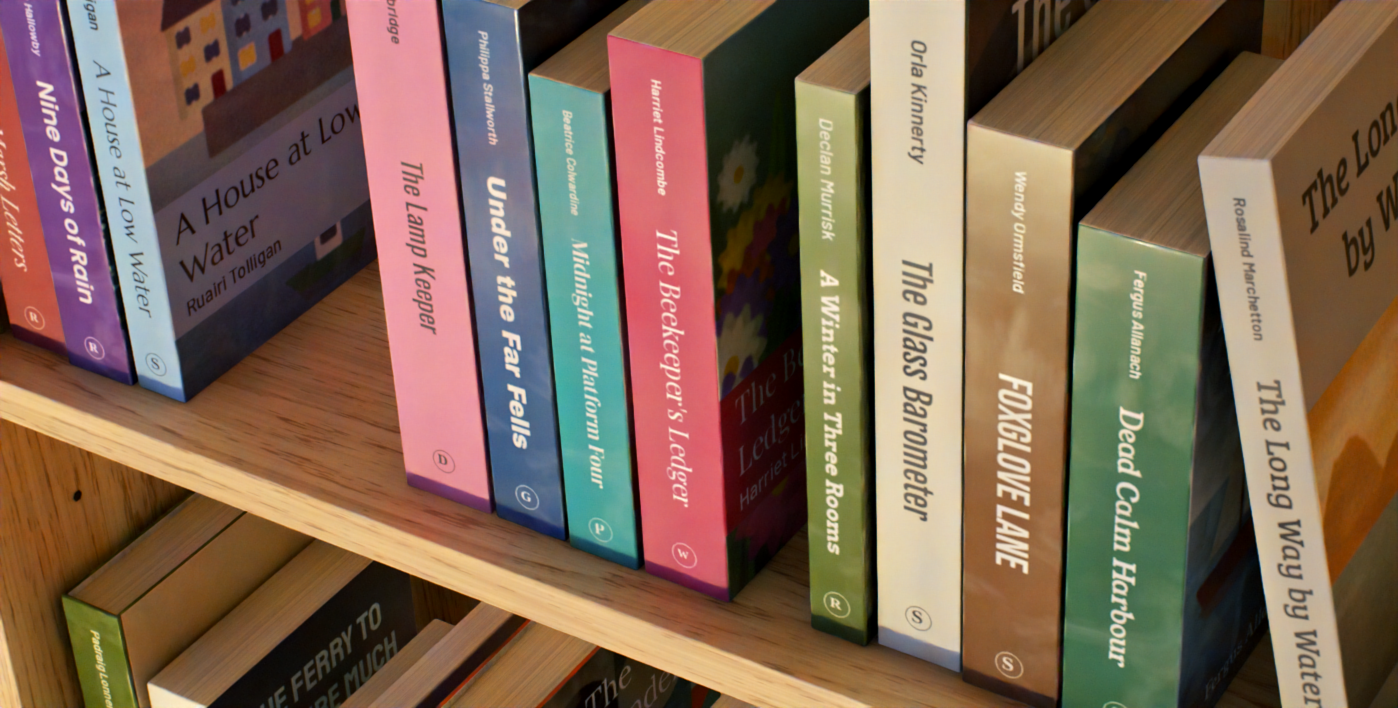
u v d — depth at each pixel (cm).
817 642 88.3
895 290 80.4
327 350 103.3
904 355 81.5
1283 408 74.6
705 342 84.7
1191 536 78.5
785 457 90.7
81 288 100.4
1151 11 80.5
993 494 81.8
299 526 96.9
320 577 117.3
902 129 77.4
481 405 92.1
